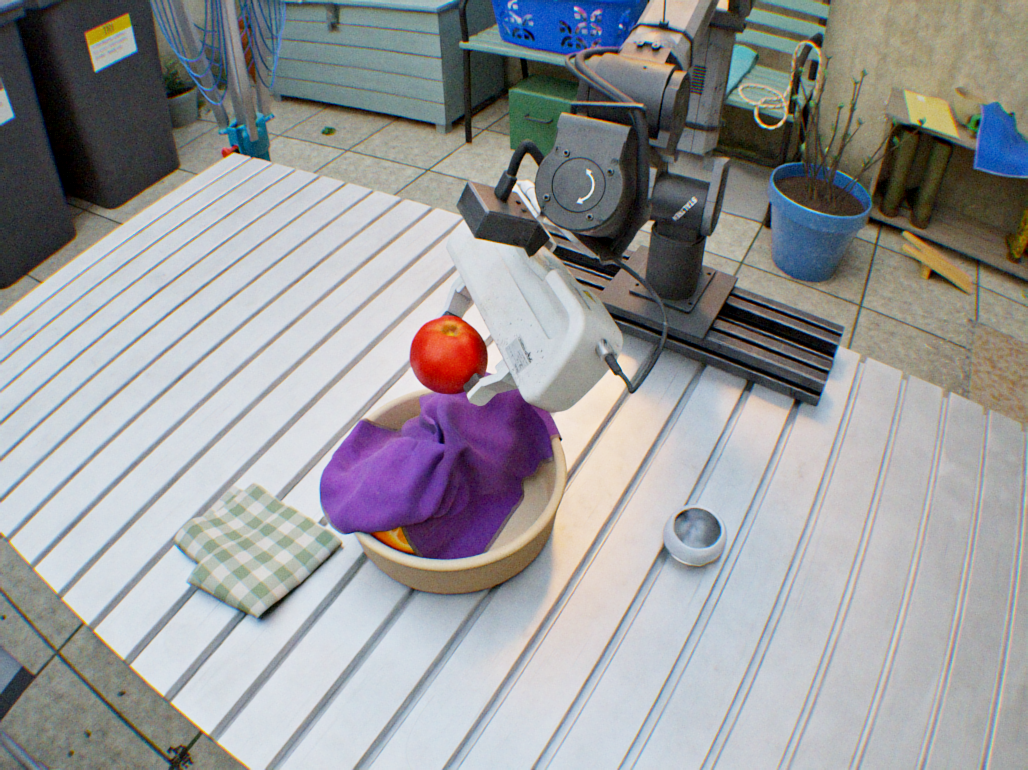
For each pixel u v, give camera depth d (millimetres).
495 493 693
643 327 871
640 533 687
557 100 2473
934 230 2240
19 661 1273
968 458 732
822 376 773
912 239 2156
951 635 596
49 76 2148
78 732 1191
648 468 743
